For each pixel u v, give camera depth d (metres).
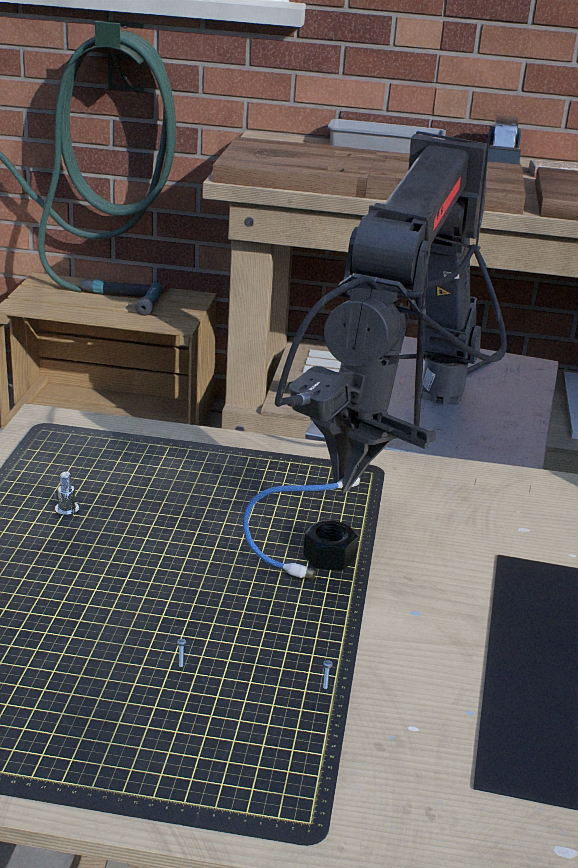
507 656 1.079
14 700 0.983
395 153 2.479
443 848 0.872
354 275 1.077
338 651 1.069
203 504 1.284
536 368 1.716
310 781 0.921
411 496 1.333
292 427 2.583
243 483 1.330
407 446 1.473
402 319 1.086
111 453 1.374
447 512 1.307
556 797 0.922
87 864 0.900
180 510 1.270
